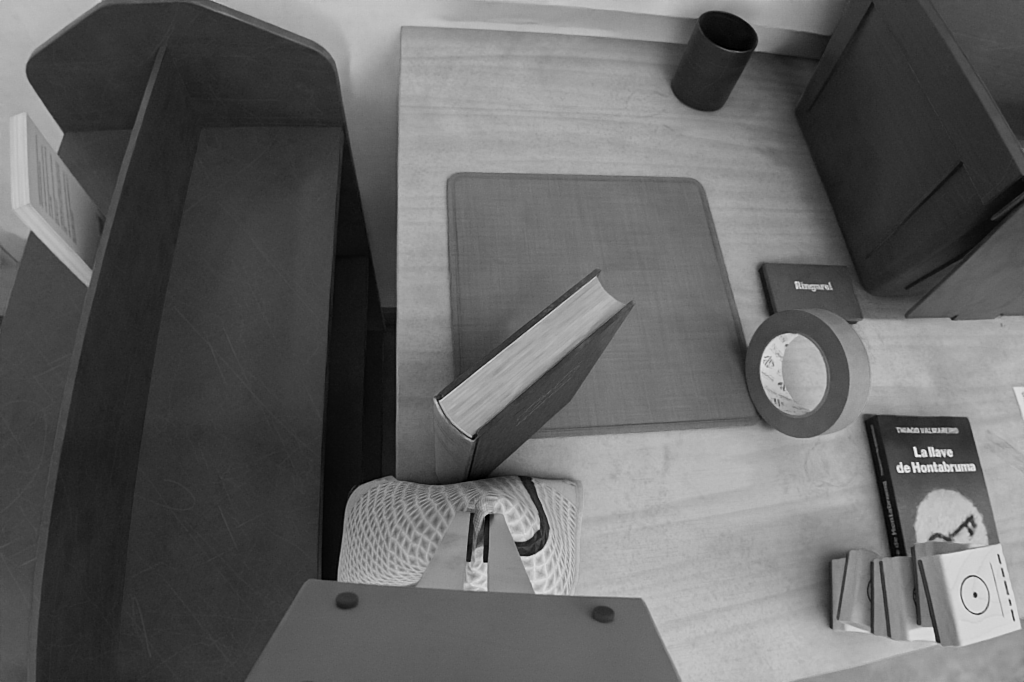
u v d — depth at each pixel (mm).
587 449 541
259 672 117
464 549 223
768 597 507
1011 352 672
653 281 629
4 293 1220
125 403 550
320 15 725
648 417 560
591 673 129
